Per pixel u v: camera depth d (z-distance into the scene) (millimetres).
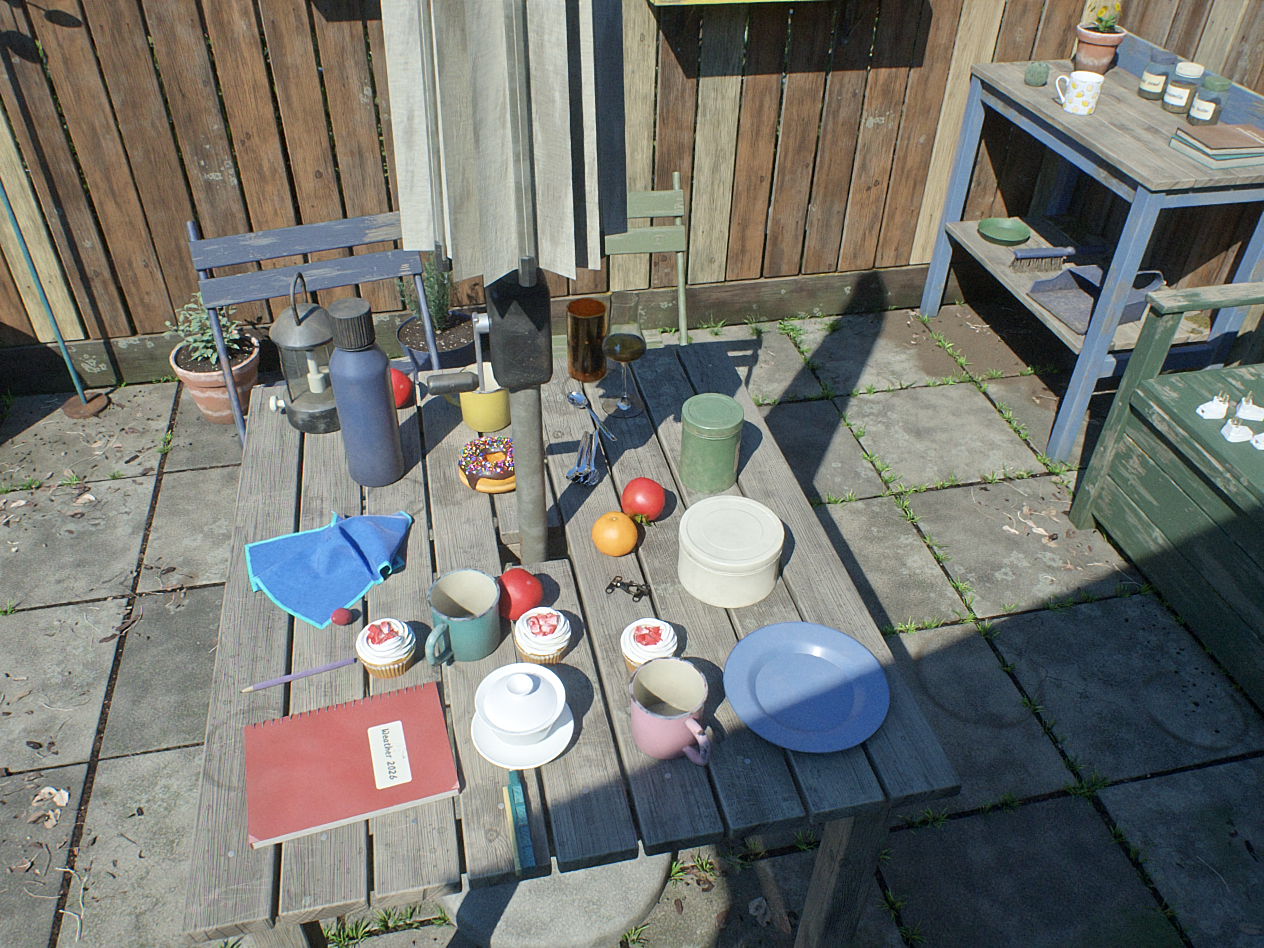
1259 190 2285
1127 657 2165
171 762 1908
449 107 878
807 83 2791
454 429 1536
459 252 960
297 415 1498
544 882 1665
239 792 1035
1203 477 2065
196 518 2454
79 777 1877
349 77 2520
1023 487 2616
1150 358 2168
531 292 1070
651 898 1676
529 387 1157
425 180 969
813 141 2904
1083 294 2731
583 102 902
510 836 995
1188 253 2730
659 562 1316
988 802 1878
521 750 1066
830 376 3010
